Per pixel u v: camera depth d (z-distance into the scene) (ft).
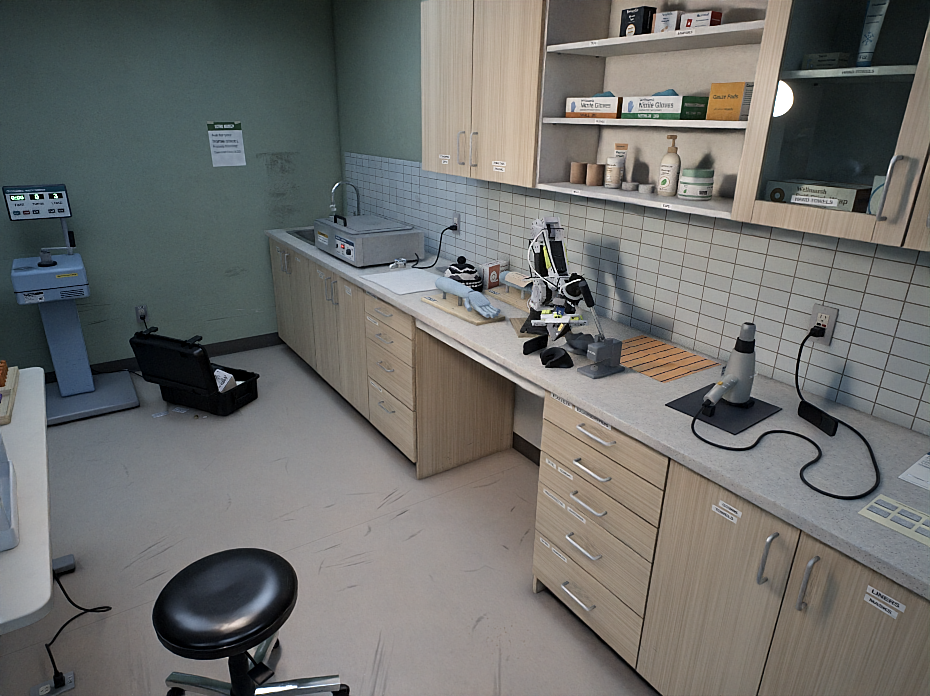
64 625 6.895
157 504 9.071
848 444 5.133
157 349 11.084
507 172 7.793
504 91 7.543
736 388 5.657
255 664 4.954
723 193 6.469
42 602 3.832
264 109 13.484
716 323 6.846
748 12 5.891
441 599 7.381
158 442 10.762
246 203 13.895
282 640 6.773
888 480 4.627
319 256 11.525
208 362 10.955
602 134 7.709
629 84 7.218
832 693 4.335
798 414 5.608
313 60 13.736
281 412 11.909
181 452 10.460
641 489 5.543
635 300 7.777
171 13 11.983
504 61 7.437
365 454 10.491
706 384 6.247
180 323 13.911
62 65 11.299
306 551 8.151
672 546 5.356
